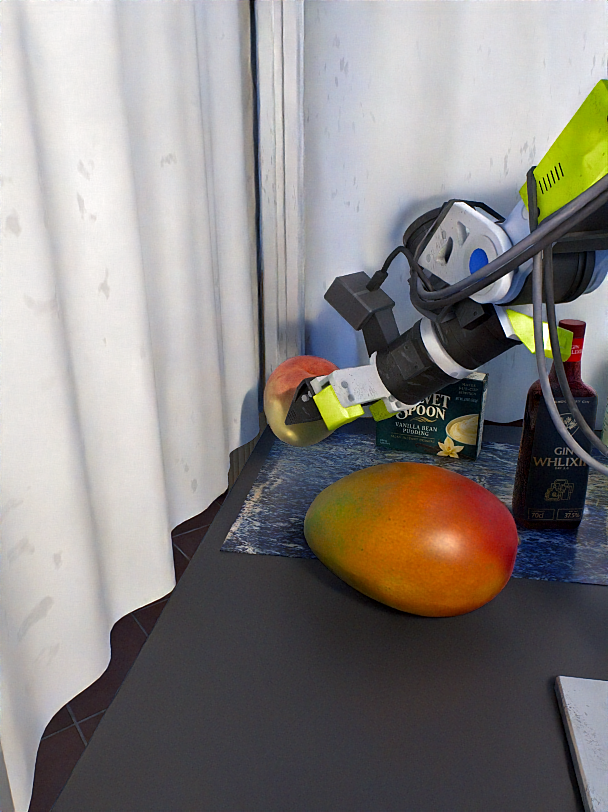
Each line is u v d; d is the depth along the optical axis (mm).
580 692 389
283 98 668
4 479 323
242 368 713
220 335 638
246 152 707
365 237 745
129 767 356
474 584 422
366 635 451
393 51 683
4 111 292
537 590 497
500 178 715
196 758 361
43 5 332
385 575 429
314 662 428
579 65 675
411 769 354
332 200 747
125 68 422
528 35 662
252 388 738
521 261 327
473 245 424
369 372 528
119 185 388
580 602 484
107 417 420
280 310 755
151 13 450
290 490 641
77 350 389
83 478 383
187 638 449
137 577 470
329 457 709
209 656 433
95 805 335
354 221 743
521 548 547
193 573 517
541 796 340
